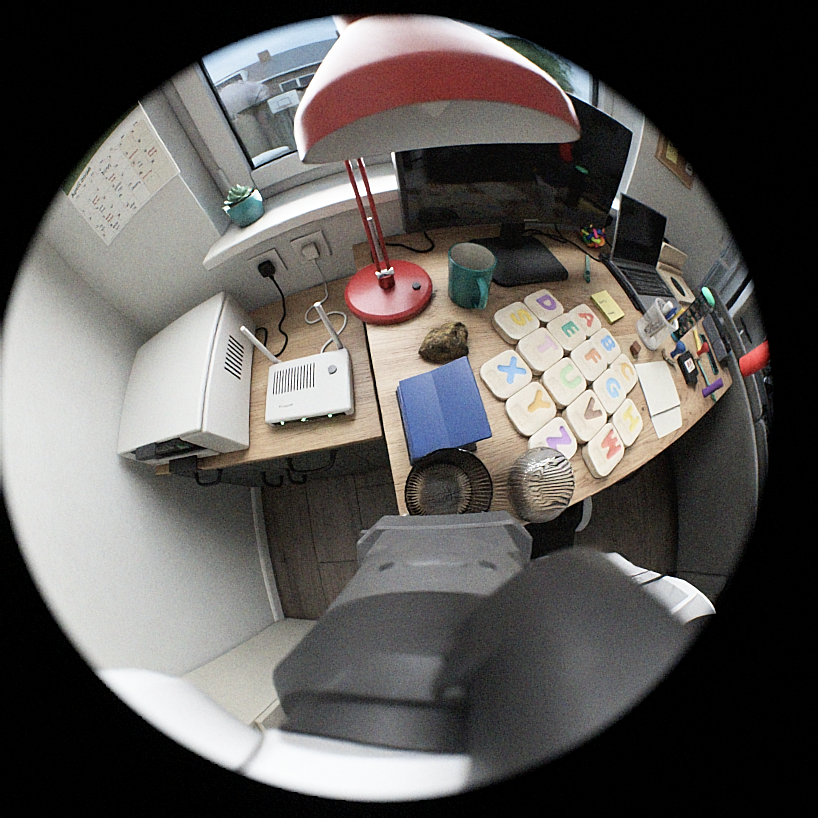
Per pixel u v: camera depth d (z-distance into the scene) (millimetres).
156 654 200
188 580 506
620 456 264
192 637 374
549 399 328
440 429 300
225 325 466
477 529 134
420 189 274
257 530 998
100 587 172
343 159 99
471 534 128
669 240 331
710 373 240
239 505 944
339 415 476
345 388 469
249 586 788
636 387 307
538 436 314
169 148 142
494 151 203
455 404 297
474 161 225
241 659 434
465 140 93
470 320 404
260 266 507
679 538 467
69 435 234
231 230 411
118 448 387
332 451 557
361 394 500
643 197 238
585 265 416
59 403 205
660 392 283
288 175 389
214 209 364
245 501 996
